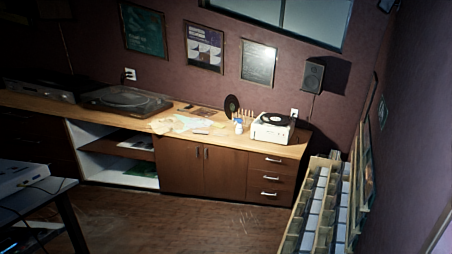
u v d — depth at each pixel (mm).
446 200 493
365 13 2321
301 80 2536
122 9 1983
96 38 2059
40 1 1732
